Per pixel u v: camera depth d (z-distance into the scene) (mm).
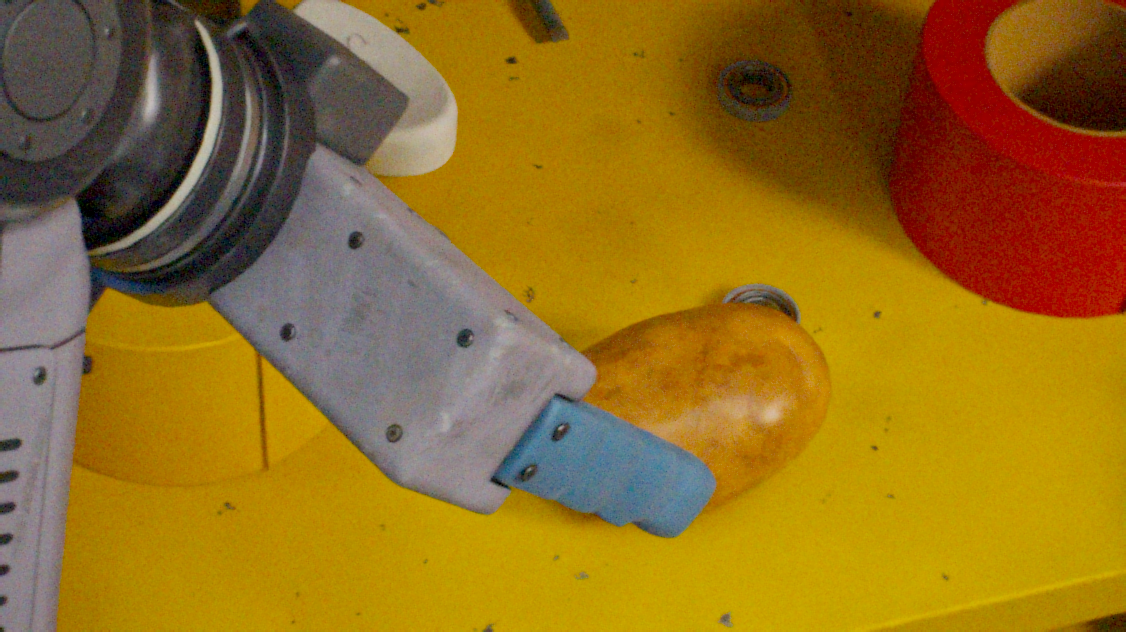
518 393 494
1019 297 858
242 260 513
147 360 732
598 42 951
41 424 471
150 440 764
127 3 455
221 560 765
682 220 885
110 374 740
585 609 761
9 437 464
